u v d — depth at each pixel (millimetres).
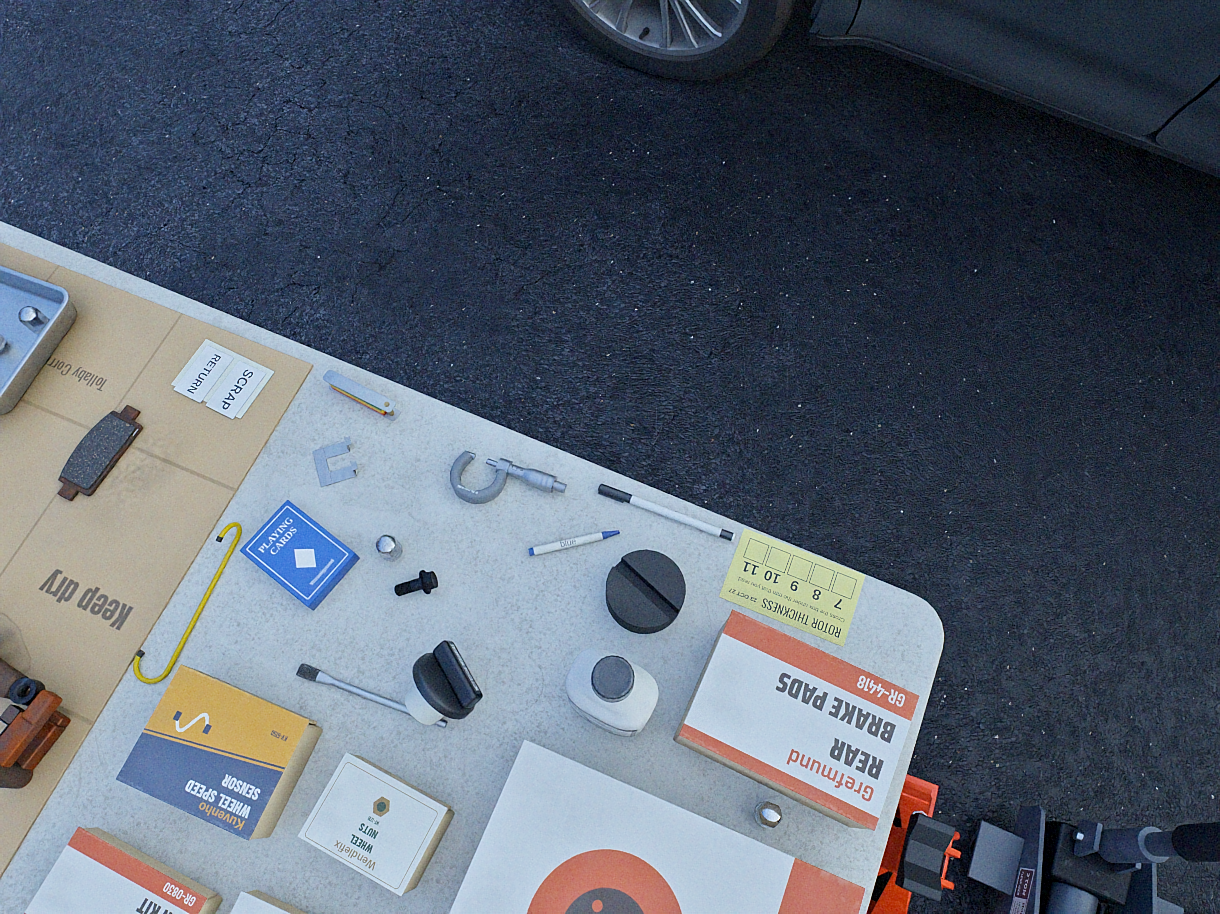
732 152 1968
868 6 1637
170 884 693
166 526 844
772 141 1981
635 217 1896
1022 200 1927
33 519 845
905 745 778
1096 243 1885
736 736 714
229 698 740
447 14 2121
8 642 799
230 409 891
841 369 1759
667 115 2007
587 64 2064
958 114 2019
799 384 1745
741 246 1870
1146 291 1840
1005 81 1688
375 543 813
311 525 830
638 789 701
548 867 678
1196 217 1916
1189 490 1668
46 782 754
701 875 677
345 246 1859
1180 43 1425
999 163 1966
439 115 1999
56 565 828
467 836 746
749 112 2013
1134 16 1414
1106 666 1539
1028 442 1703
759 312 1808
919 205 1918
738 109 2016
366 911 723
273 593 824
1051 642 1554
